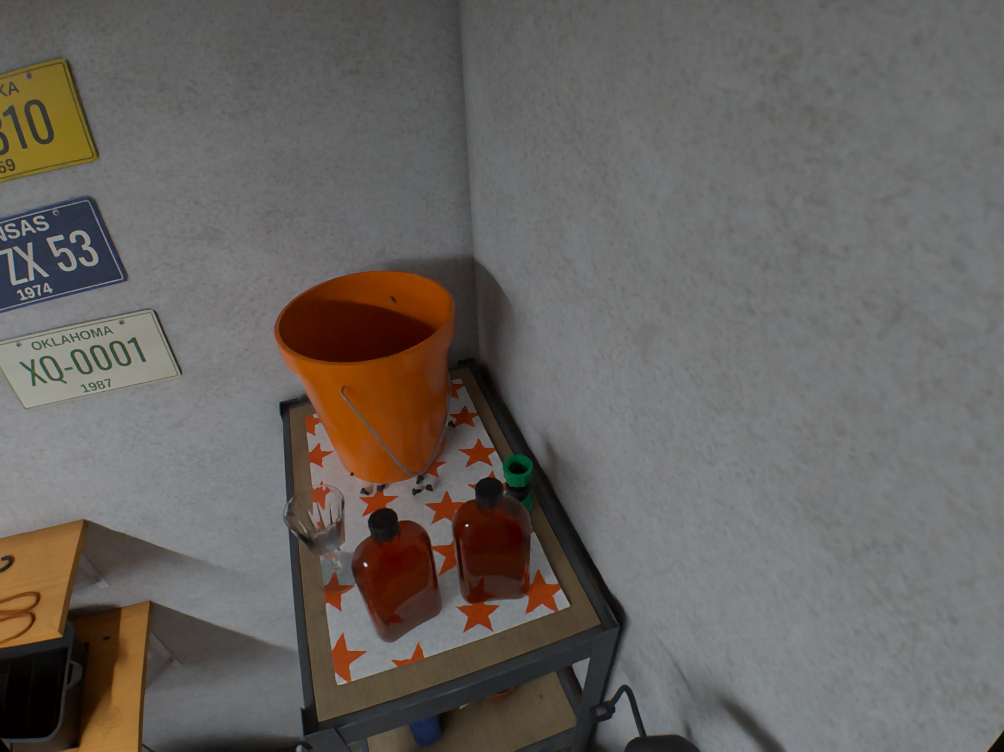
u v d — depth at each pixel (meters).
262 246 0.879
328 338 0.887
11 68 0.609
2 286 0.754
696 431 0.450
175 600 1.275
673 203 0.411
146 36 0.658
